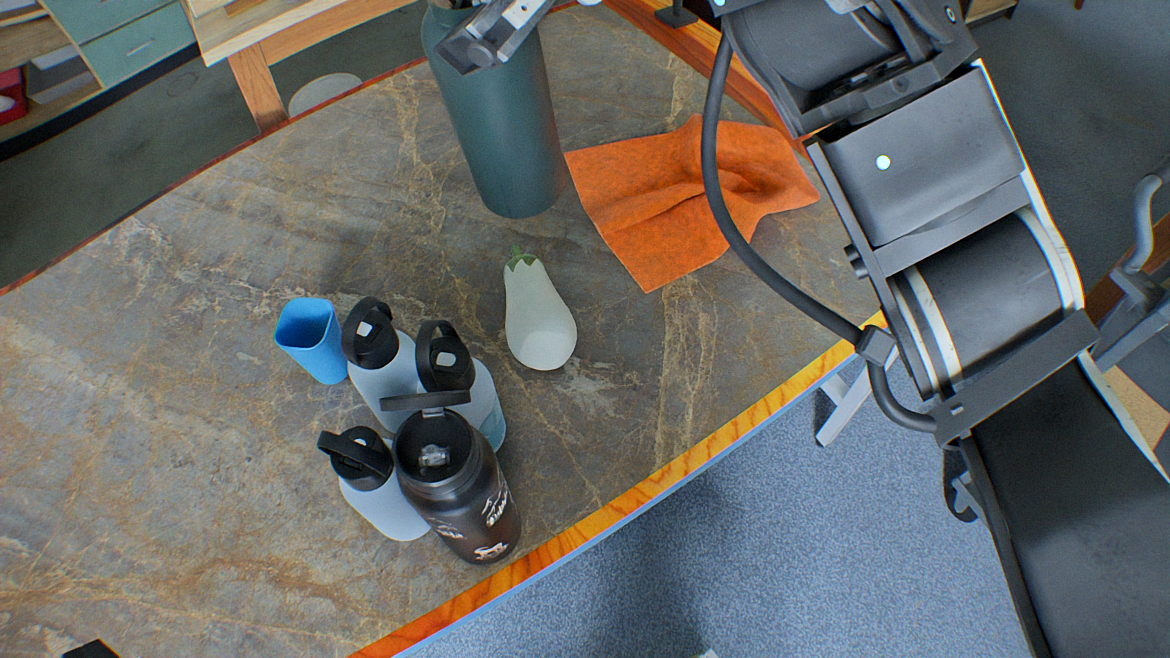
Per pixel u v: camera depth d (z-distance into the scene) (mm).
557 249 830
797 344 750
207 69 2373
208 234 867
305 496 659
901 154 209
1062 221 1830
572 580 1305
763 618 1246
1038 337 223
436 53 345
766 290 792
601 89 1004
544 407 715
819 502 1377
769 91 241
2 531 619
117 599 581
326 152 946
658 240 827
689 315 774
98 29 2006
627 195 873
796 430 1473
